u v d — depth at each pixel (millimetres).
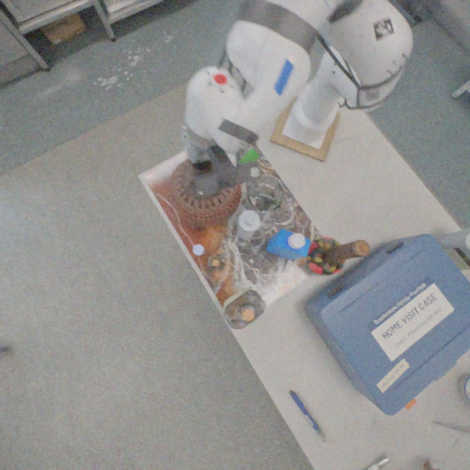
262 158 778
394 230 746
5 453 1246
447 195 1652
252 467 1275
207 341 1396
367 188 772
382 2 334
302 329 674
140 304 1424
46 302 1406
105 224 1516
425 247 610
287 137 787
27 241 1475
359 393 645
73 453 1257
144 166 1608
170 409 1316
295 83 327
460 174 1690
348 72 409
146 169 1604
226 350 1389
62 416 1290
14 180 1553
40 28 1811
